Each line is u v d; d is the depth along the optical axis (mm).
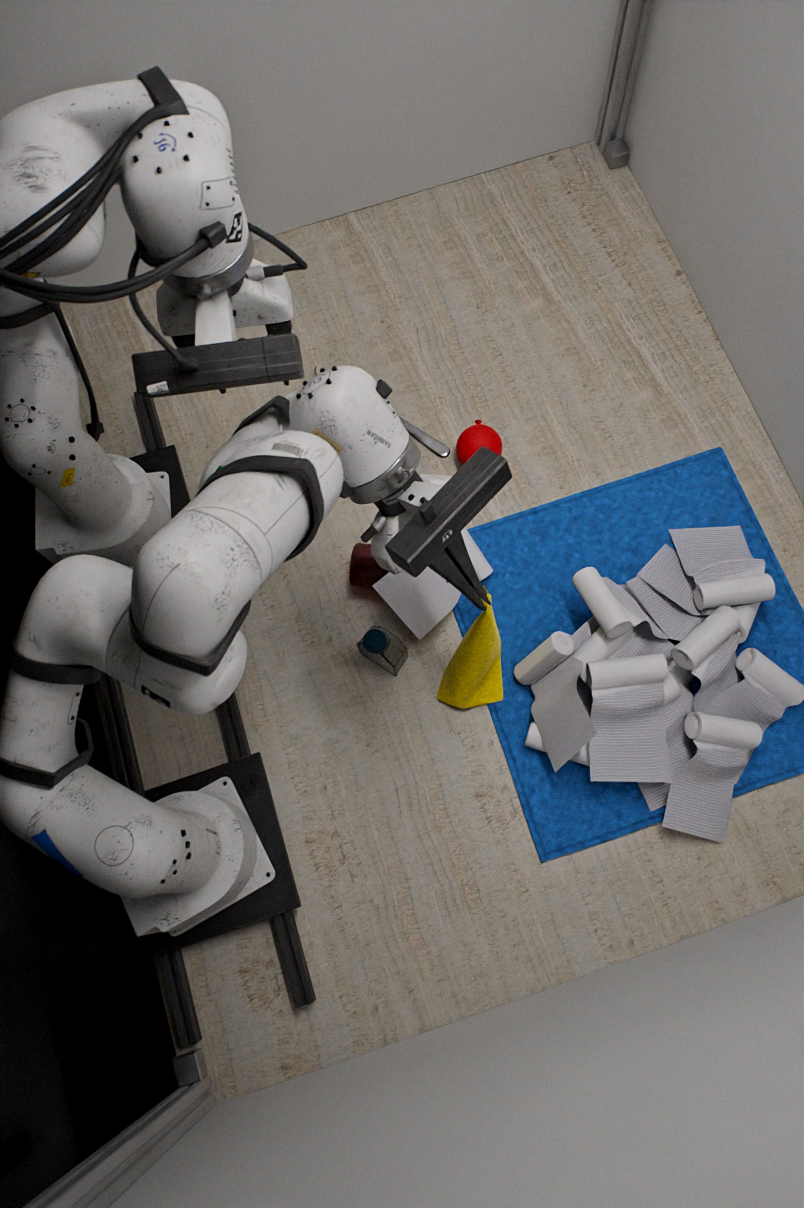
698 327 1204
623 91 1201
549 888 994
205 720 1069
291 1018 965
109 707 1058
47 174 582
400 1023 959
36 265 596
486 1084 638
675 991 727
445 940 983
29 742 726
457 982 969
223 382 664
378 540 812
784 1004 569
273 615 1105
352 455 737
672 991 731
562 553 1110
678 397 1174
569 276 1238
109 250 1206
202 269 638
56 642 672
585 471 1147
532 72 1153
